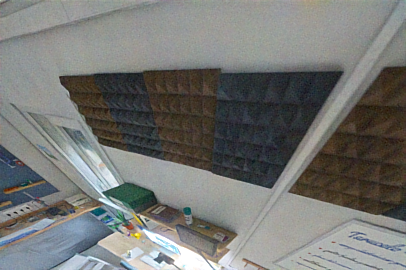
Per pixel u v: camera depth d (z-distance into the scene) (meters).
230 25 0.283
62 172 1.983
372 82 0.248
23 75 0.732
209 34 0.307
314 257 0.715
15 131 1.494
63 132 1.043
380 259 0.532
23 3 0.449
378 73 0.246
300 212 0.551
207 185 0.696
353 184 0.379
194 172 0.669
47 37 0.499
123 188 1.065
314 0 0.224
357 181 0.369
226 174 0.555
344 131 0.310
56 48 0.516
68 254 2.379
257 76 0.308
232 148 0.462
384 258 0.520
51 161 1.832
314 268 0.790
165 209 1.011
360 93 0.271
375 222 0.442
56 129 1.039
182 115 0.463
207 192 0.740
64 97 0.708
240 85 0.326
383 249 0.494
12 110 1.159
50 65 0.592
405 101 0.243
